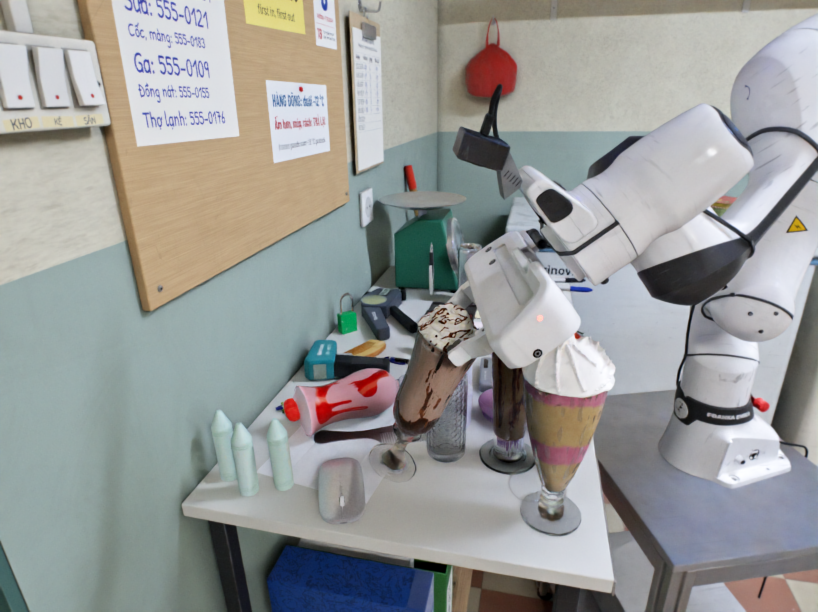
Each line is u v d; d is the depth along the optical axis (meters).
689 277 0.516
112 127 0.497
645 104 1.975
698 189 0.438
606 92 1.992
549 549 0.580
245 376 0.796
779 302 0.740
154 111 0.549
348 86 1.137
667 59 1.905
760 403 0.909
